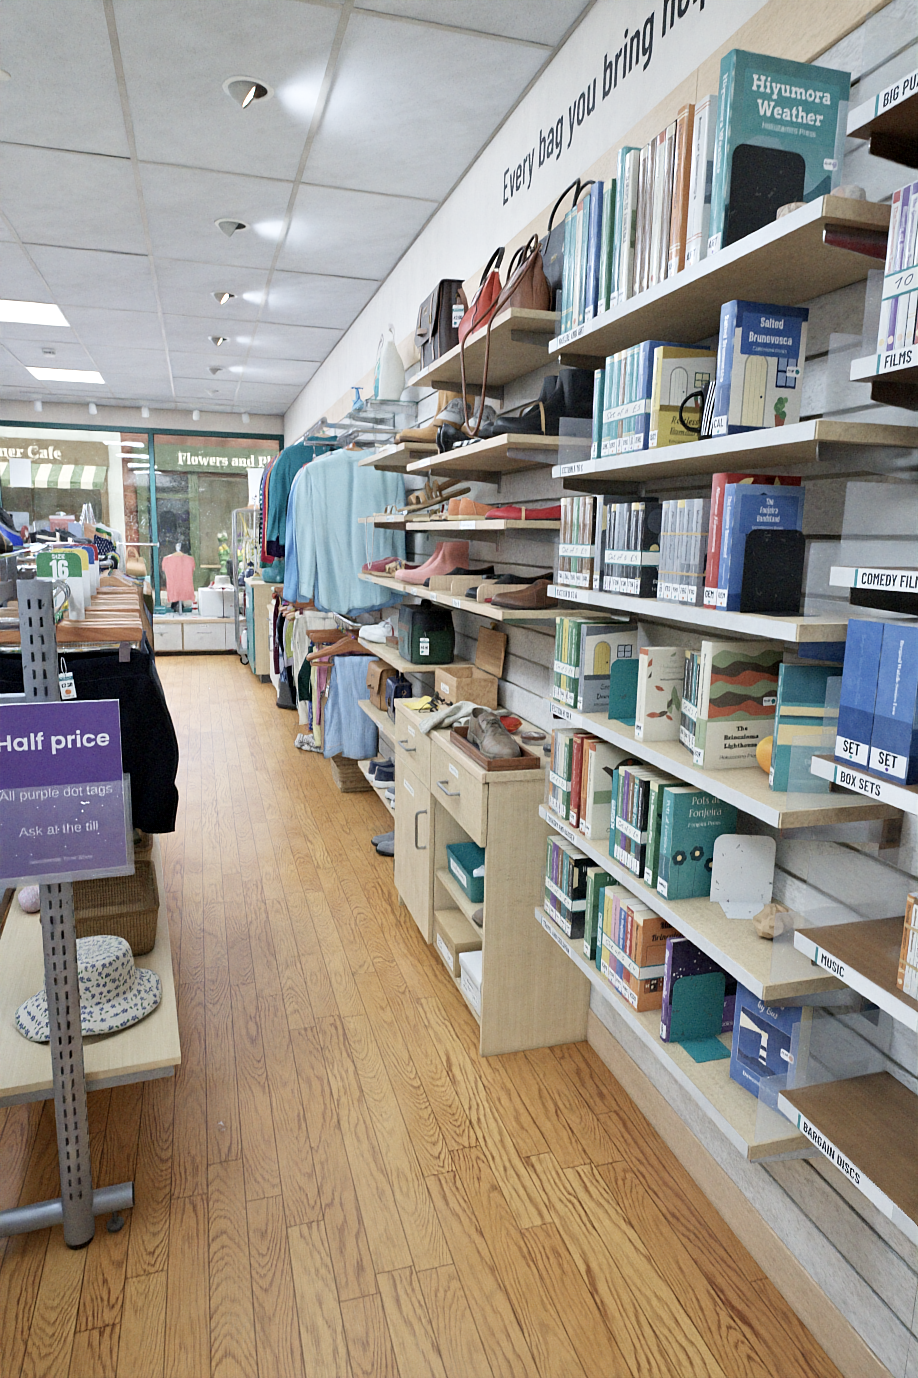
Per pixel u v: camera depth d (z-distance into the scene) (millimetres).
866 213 1096
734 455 1374
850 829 1297
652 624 2005
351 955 2879
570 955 1966
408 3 2227
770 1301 1600
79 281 4794
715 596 1393
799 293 1420
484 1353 1486
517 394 2783
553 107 2482
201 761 5258
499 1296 1598
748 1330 1540
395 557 3863
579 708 1909
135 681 1864
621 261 1615
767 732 1472
